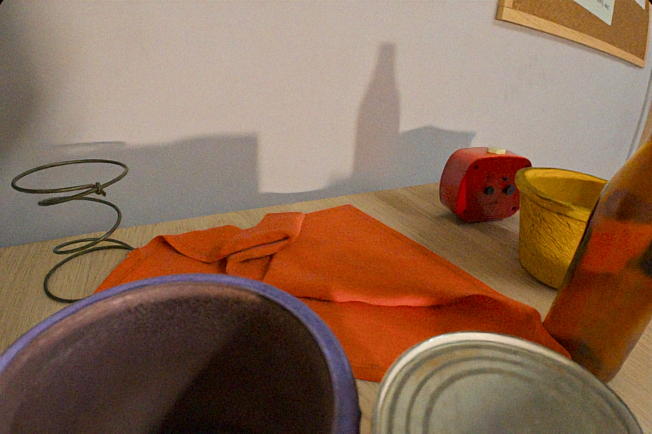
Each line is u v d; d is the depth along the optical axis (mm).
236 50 400
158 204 437
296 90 456
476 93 608
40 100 327
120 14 329
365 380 216
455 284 314
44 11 292
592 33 683
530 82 665
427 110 573
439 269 336
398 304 278
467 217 431
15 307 247
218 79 406
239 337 146
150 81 372
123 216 422
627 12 722
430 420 83
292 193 523
